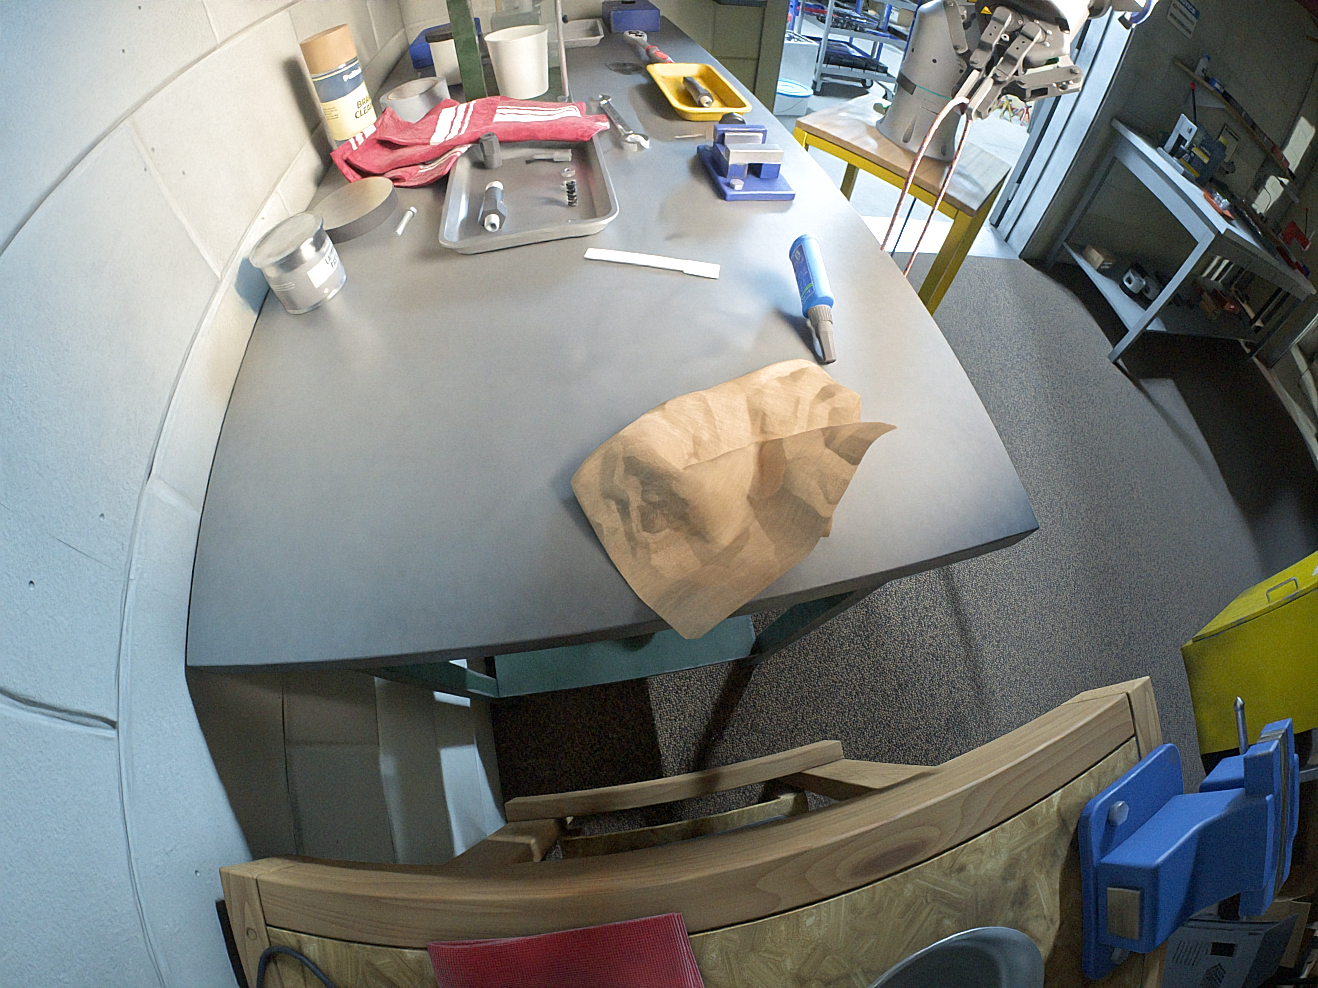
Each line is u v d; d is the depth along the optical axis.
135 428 0.253
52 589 0.159
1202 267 1.835
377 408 0.362
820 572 0.304
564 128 0.494
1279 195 1.023
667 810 0.984
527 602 0.297
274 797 0.324
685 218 0.462
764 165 0.468
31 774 0.101
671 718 1.078
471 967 0.185
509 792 0.998
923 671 1.105
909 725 1.047
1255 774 0.115
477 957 0.190
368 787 0.489
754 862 0.229
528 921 0.212
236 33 0.283
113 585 0.215
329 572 0.303
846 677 1.109
